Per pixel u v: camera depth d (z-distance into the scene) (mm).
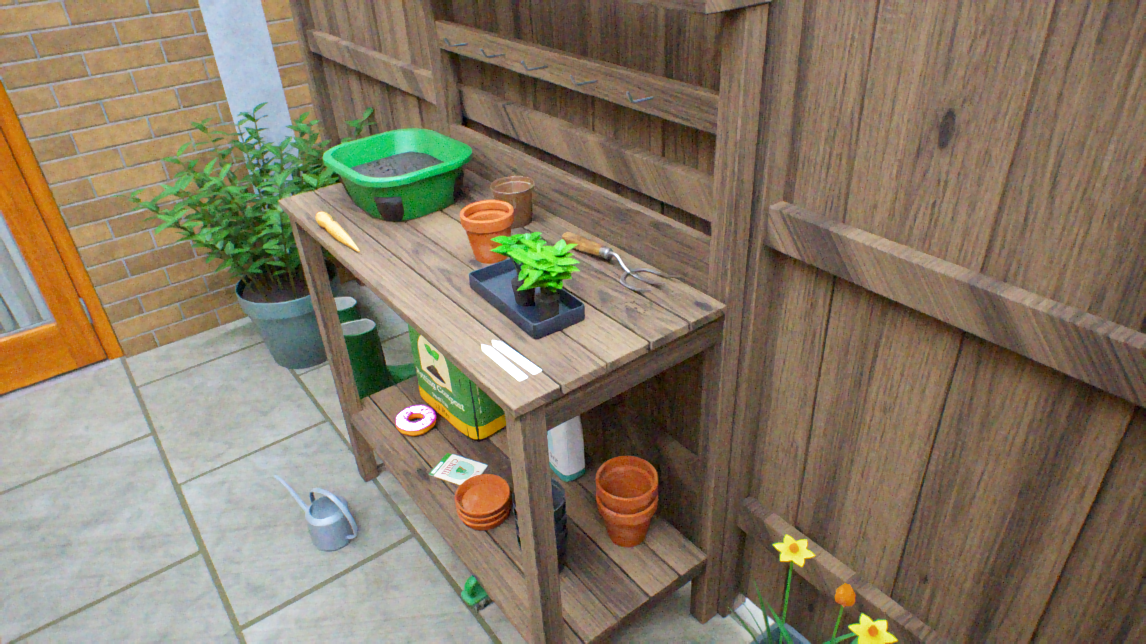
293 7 2575
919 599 1273
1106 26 772
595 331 1186
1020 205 905
